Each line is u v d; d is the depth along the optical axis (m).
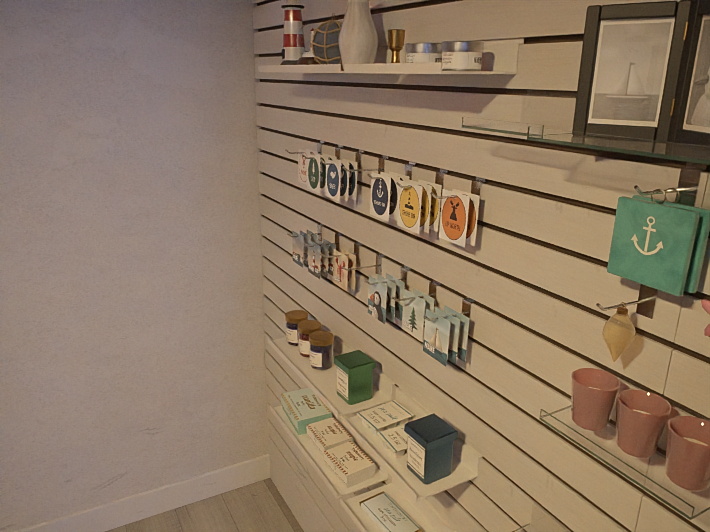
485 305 1.064
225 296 2.106
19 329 1.801
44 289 1.804
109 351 1.957
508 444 1.062
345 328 1.593
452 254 1.140
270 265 2.056
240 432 2.301
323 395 1.438
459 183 1.081
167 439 2.154
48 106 1.672
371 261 1.414
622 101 0.692
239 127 1.958
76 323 1.879
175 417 2.145
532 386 0.986
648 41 0.661
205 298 2.071
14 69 1.608
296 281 1.877
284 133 1.824
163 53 1.780
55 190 1.742
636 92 0.681
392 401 1.365
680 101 0.643
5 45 1.583
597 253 0.833
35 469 1.947
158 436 2.133
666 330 0.755
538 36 0.874
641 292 0.776
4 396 1.835
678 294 0.669
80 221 1.799
